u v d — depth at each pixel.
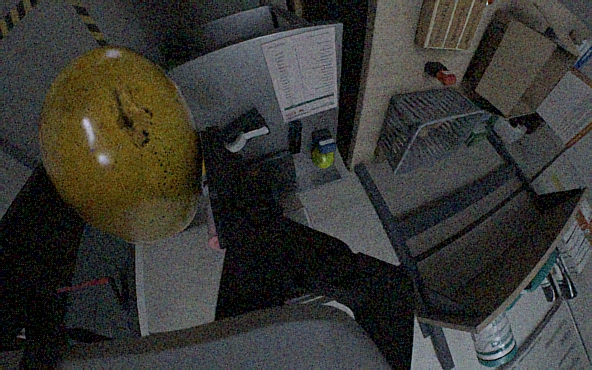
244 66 0.323
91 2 0.336
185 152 0.054
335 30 0.304
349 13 0.399
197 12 0.632
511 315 0.382
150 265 0.610
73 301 0.582
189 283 0.574
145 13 0.518
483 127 0.575
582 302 0.281
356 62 0.492
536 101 0.351
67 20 0.323
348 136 0.720
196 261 0.610
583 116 0.252
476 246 0.528
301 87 0.400
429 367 0.379
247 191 0.058
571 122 0.308
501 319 0.251
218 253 0.618
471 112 0.372
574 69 0.230
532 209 0.540
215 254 0.617
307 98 0.432
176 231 0.070
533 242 0.346
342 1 0.394
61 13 0.285
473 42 0.308
